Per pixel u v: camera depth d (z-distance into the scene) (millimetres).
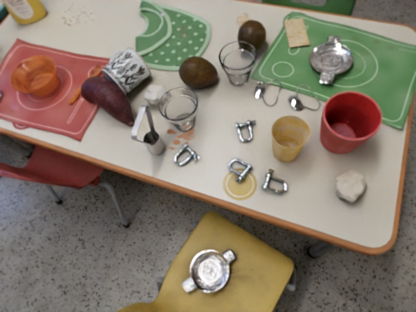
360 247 539
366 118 582
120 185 1197
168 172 646
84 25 880
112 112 674
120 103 669
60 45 855
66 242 1122
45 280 1070
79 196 1197
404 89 664
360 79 689
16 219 1185
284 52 748
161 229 1102
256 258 754
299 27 771
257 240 781
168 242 1078
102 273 1058
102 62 805
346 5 848
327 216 568
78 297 1033
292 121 579
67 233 1136
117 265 1064
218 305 721
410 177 1078
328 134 557
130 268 1055
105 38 846
